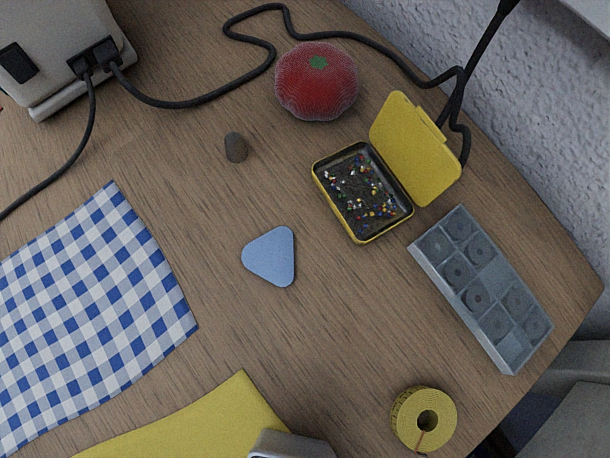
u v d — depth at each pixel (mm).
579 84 194
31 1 182
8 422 192
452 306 235
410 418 196
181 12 327
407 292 239
